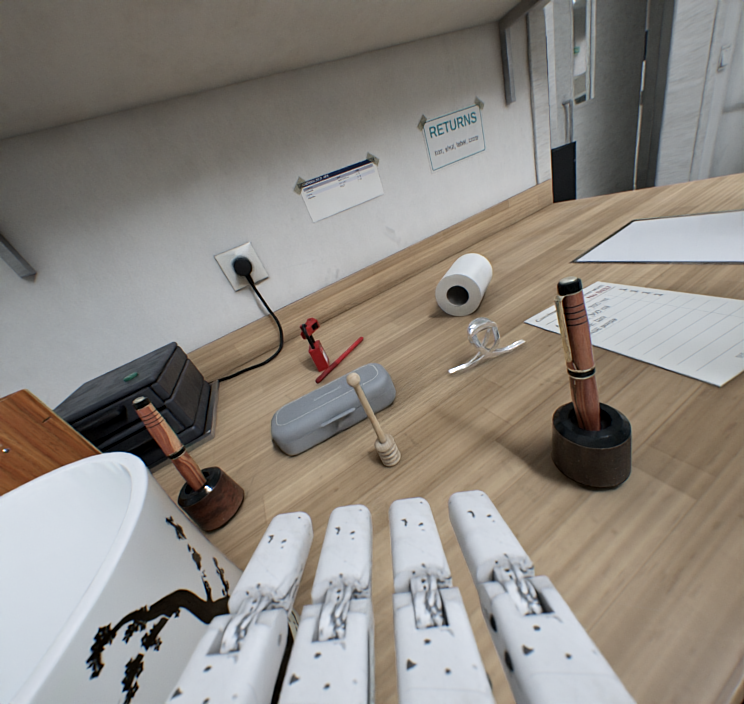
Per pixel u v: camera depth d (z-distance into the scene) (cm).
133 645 8.5
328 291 72.6
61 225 49.8
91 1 29.6
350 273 75.8
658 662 13.5
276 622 6.0
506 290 53.3
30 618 15.9
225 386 60.9
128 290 56.4
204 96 53.1
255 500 30.8
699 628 13.9
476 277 46.9
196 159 55.2
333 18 47.2
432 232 83.3
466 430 29.0
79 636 7.3
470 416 30.4
